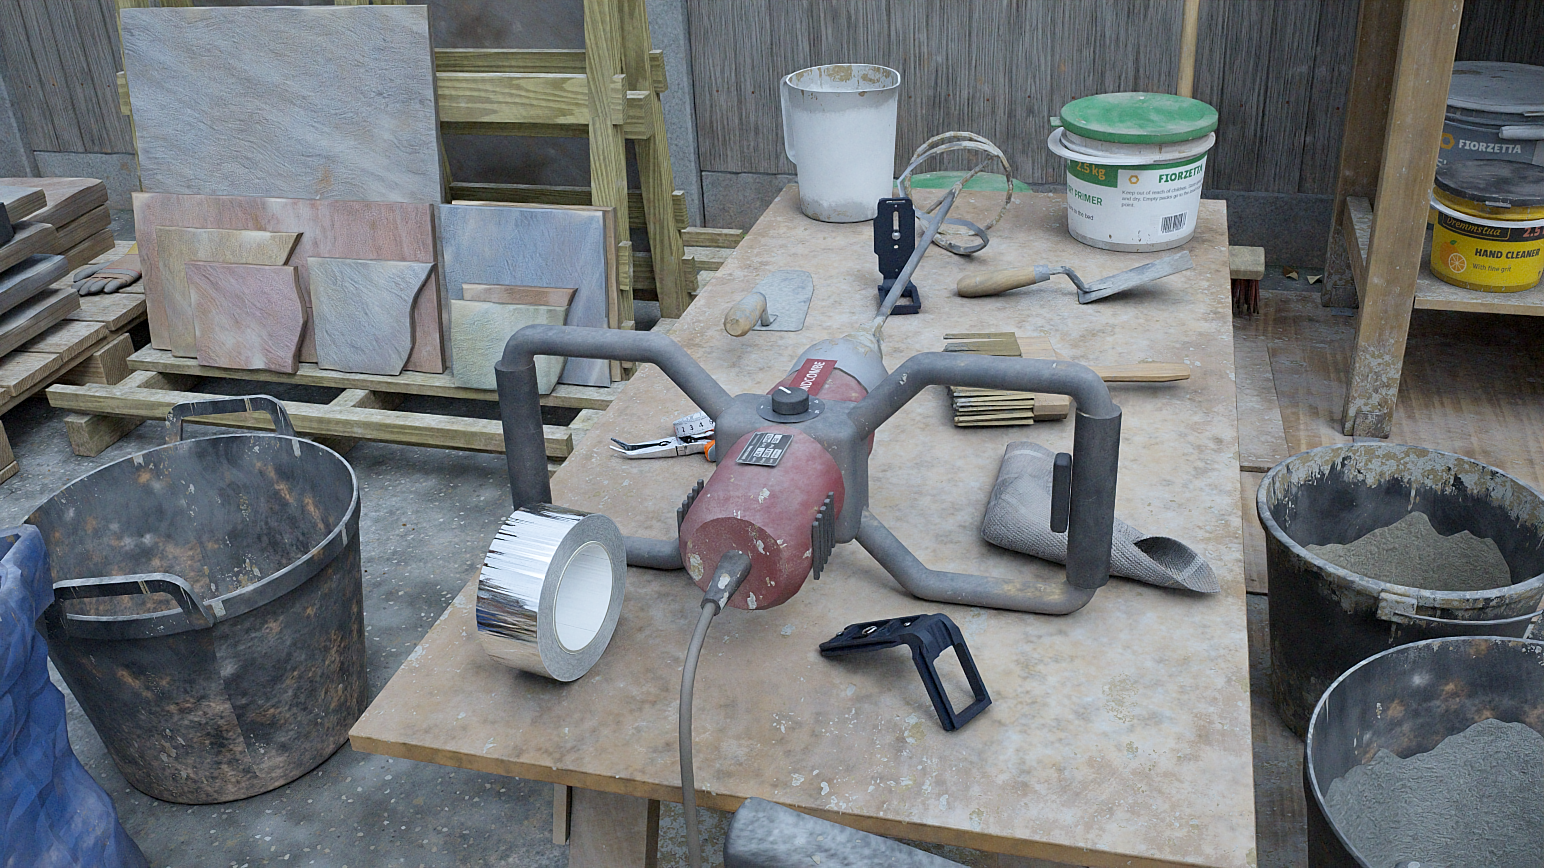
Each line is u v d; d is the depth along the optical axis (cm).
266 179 233.6
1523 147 212.6
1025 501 111.8
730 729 94.6
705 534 92.6
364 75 222.4
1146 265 156.5
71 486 162.8
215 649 142.7
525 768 93.1
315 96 226.0
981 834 84.9
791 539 91.8
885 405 99.7
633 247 255.3
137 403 224.6
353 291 230.4
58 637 138.0
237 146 233.2
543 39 233.1
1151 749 90.4
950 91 282.0
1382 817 126.7
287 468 172.1
